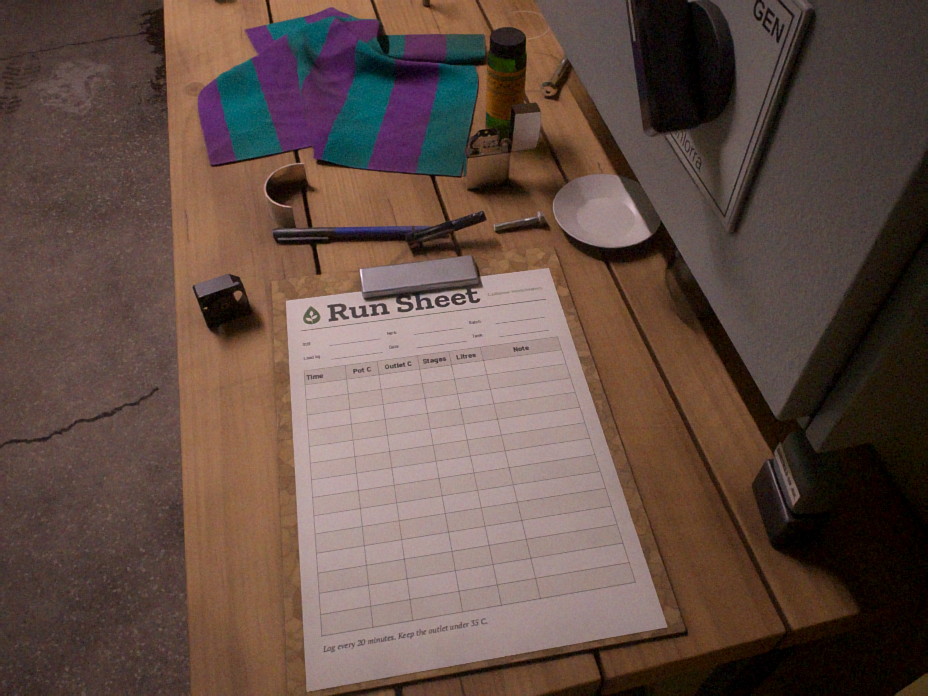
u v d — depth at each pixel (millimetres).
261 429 550
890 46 235
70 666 1307
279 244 659
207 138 740
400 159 725
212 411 558
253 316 612
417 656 454
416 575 483
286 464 529
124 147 2121
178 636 1338
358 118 759
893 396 316
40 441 1567
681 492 522
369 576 482
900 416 332
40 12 2527
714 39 309
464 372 576
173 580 1397
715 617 472
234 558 493
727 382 576
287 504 512
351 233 657
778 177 303
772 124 299
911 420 338
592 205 684
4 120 2189
